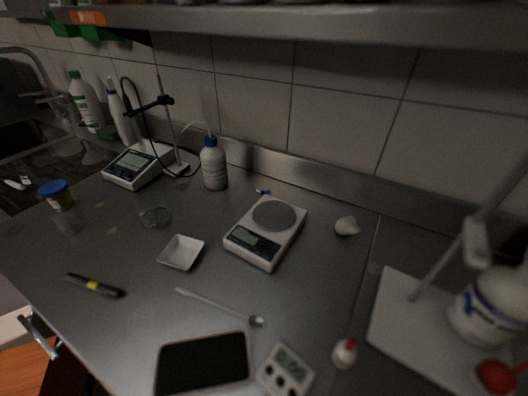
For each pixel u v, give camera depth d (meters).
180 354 0.388
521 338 0.407
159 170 0.787
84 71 1.025
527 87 0.391
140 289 0.486
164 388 0.355
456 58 0.415
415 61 0.445
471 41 0.248
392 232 0.590
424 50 0.430
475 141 0.465
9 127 1.149
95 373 0.380
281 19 0.328
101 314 0.449
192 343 0.400
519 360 0.382
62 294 0.481
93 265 0.532
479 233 0.298
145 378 0.373
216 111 0.765
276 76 0.599
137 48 0.790
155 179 0.778
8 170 0.842
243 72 0.640
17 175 0.817
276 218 0.574
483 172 0.486
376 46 0.462
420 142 0.514
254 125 0.718
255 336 0.416
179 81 0.775
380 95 0.504
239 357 0.383
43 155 0.919
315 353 0.395
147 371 0.380
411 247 0.555
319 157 0.664
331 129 0.601
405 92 0.479
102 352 0.401
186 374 0.368
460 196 0.533
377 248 0.554
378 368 0.378
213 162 0.662
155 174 0.777
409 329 0.410
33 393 0.753
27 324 0.553
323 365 0.382
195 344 0.399
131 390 0.362
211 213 0.653
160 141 0.982
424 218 0.583
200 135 0.838
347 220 0.559
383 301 0.447
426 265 0.518
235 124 0.755
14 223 0.636
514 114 0.416
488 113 0.433
